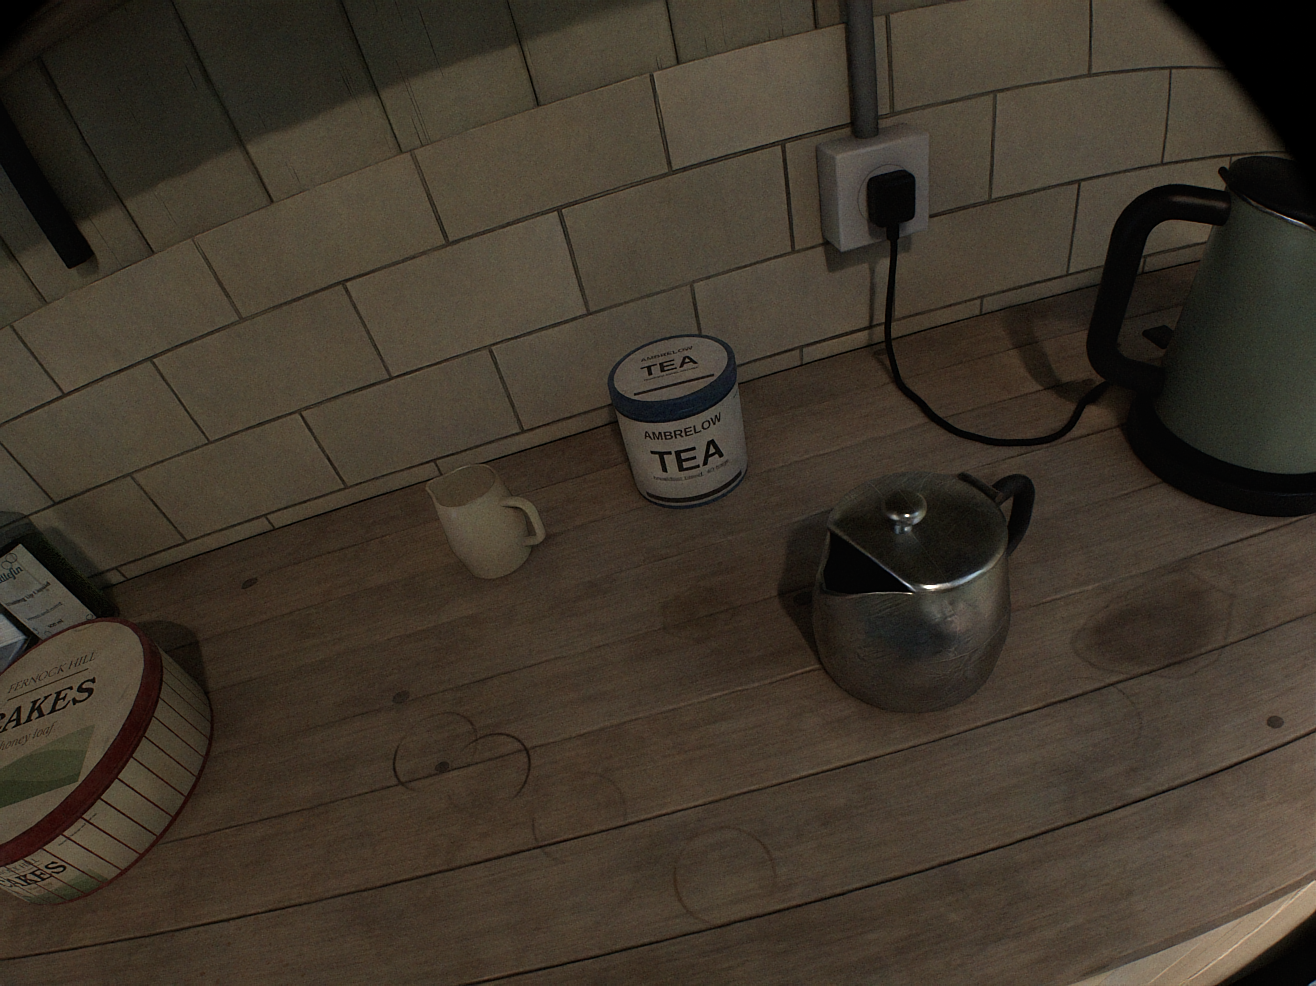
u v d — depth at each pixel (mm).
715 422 566
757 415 690
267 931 448
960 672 401
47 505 704
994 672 444
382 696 564
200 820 525
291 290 601
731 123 559
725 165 583
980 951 341
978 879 365
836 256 653
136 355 615
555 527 652
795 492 602
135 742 496
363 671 589
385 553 691
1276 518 458
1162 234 670
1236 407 438
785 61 529
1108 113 577
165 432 673
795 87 544
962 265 674
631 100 537
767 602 530
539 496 690
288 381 660
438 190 564
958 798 397
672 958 379
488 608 603
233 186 543
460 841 460
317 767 532
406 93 519
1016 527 454
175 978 439
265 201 557
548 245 610
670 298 661
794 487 607
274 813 513
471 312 642
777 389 711
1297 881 314
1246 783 353
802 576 538
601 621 559
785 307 683
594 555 613
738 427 594
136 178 523
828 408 669
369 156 547
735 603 537
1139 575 461
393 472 749
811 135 573
